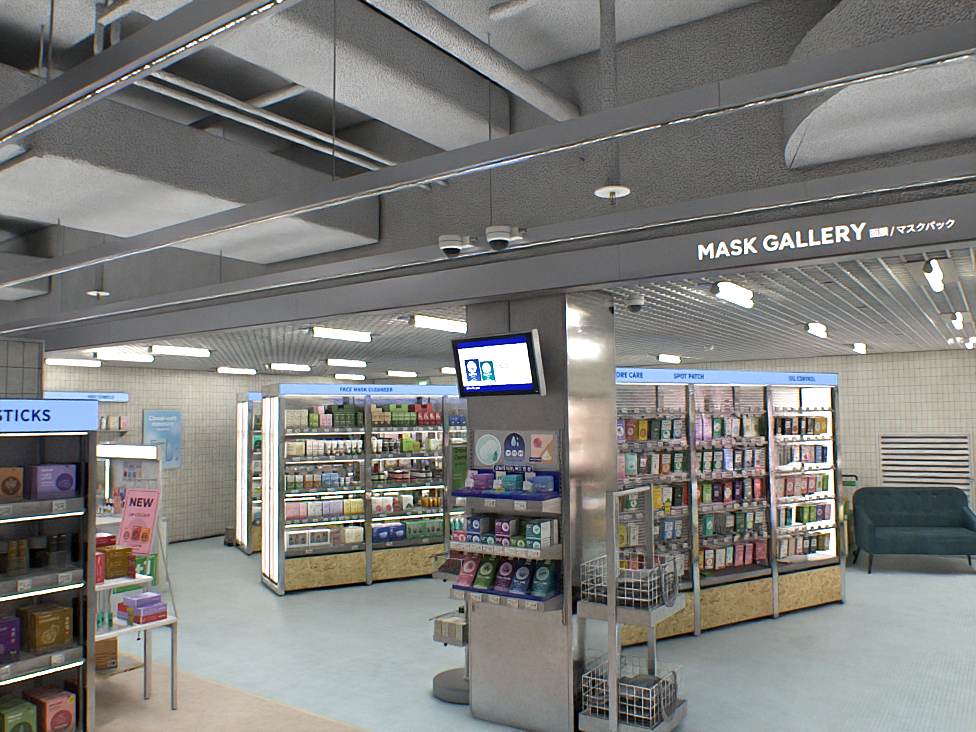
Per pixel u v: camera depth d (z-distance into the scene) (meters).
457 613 4.936
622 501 5.839
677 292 4.656
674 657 5.507
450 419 8.671
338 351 8.526
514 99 4.354
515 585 4.116
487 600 4.161
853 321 6.284
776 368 10.288
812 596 6.733
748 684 4.914
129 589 6.493
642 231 3.863
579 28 3.830
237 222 3.193
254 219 3.135
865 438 9.610
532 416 4.321
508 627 4.341
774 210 3.492
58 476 2.674
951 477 9.057
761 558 6.521
